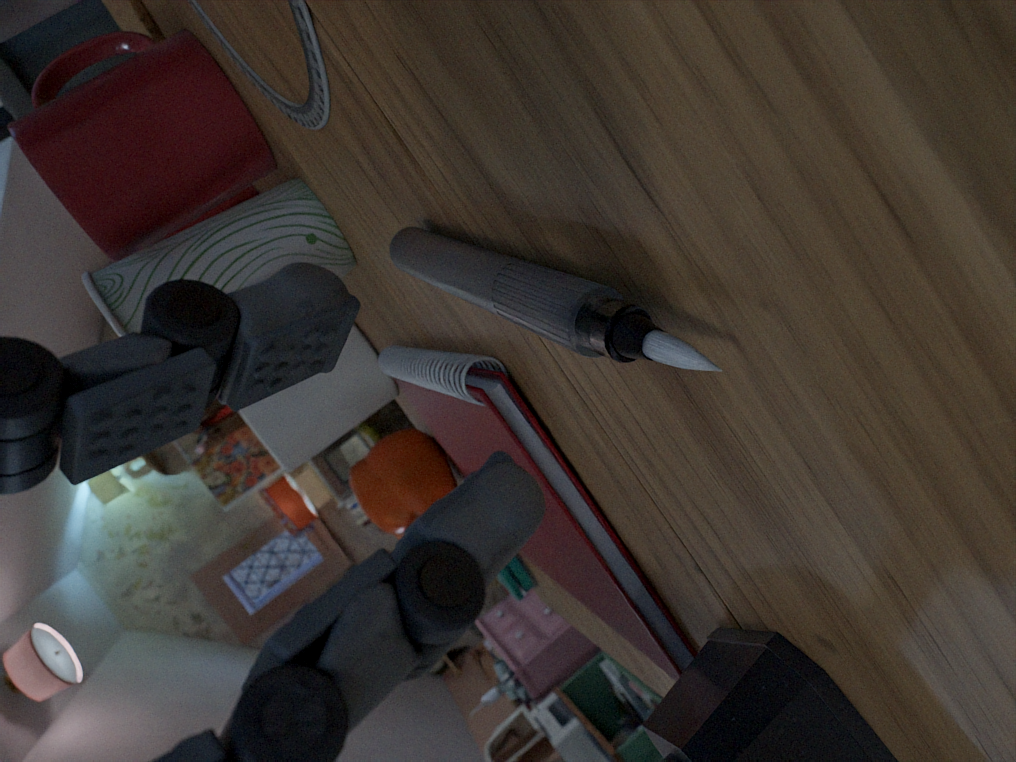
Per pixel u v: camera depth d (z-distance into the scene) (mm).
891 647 164
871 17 81
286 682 92
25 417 99
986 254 85
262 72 326
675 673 320
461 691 5355
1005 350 90
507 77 150
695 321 148
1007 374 92
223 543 5485
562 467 298
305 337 130
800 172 100
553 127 147
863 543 146
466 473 484
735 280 128
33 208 3607
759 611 221
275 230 391
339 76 240
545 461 296
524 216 186
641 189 135
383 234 325
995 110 84
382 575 107
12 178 3326
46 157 376
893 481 126
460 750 4470
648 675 463
